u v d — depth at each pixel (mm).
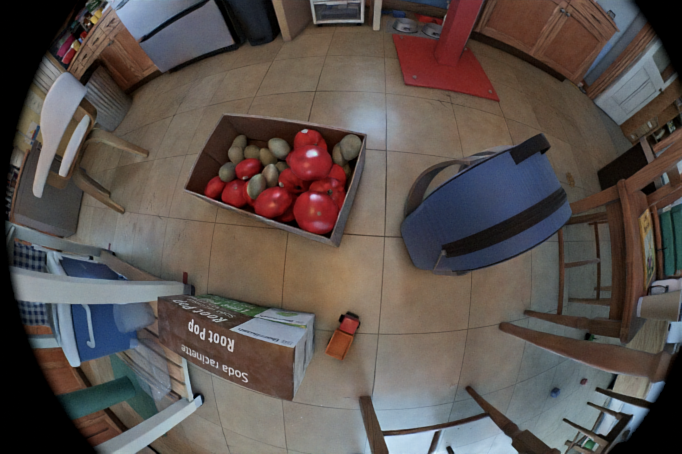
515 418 402
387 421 456
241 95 781
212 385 470
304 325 438
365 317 557
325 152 486
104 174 720
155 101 850
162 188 668
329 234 615
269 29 816
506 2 526
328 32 914
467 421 307
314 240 614
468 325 541
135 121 820
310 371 511
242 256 600
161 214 637
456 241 290
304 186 595
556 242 600
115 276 399
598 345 150
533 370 467
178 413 277
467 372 496
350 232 620
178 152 712
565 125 776
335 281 584
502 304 553
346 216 584
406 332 543
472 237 262
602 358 120
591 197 305
